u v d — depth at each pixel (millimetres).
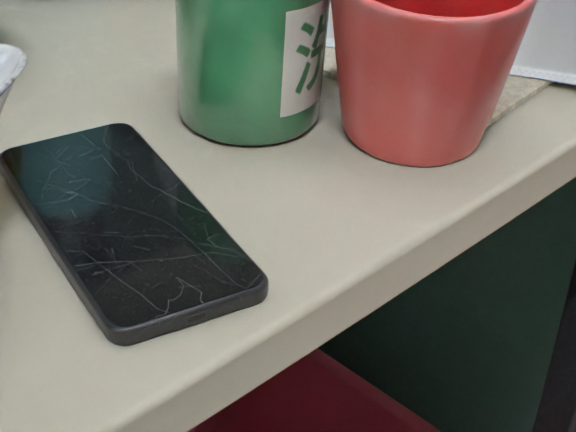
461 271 1057
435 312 1107
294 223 503
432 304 1106
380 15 487
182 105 567
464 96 516
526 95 618
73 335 428
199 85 545
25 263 466
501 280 1022
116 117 580
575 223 932
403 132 532
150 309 430
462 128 534
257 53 525
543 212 954
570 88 637
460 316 1082
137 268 452
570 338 856
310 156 555
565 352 865
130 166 521
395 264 490
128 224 479
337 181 535
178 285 444
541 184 572
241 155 552
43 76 617
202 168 540
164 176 514
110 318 424
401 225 505
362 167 548
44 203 490
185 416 418
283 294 457
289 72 537
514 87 626
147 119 579
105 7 705
